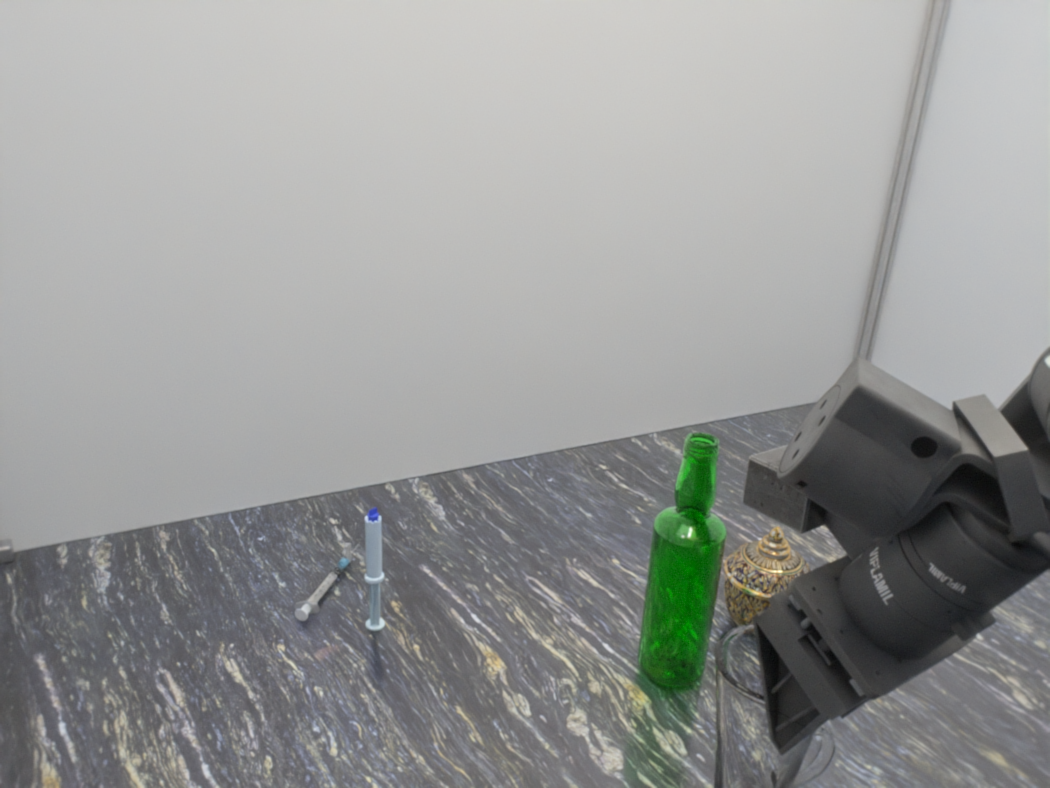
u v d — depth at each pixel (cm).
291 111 85.2
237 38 80.7
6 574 85.8
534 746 69.1
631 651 80.1
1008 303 113.9
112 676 73.7
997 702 76.3
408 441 105.5
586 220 105.0
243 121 83.6
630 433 121.2
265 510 99.1
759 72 108.1
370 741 68.7
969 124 115.3
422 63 89.2
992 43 110.9
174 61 79.1
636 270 111.1
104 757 65.9
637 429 121.5
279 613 82.5
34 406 84.8
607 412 117.9
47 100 75.8
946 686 77.9
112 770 64.8
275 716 70.6
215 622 80.9
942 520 43.1
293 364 95.2
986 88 112.5
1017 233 111.5
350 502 101.7
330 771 65.8
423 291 98.9
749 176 113.6
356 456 103.1
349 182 90.4
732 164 111.6
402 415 103.8
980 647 83.2
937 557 43.4
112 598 83.3
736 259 117.9
